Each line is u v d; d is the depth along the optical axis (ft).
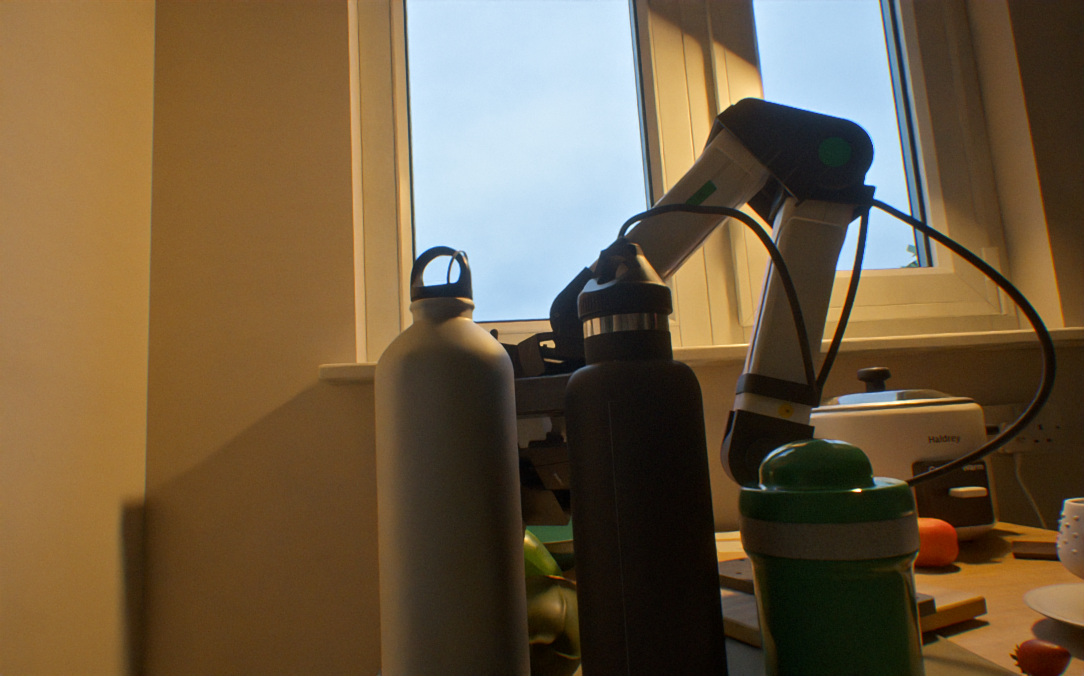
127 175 3.005
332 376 2.934
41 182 2.393
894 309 3.812
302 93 3.384
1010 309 3.917
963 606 1.580
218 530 3.032
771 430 1.729
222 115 3.322
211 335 3.158
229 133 3.312
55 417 2.406
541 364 1.849
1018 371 3.583
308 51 3.420
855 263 1.714
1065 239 3.736
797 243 1.804
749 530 1.101
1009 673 1.265
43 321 2.366
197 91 3.327
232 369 3.145
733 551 2.578
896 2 4.208
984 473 2.370
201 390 3.116
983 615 1.653
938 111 4.039
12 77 2.266
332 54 3.432
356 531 3.096
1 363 2.145
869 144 1.744
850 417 2.526
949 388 3.525
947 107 4.050
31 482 2.260
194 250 3.208
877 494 1.005
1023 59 3.885
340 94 3.405
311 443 3.133
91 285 2.676
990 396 3.543
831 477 1.045
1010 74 3.931
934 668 1.318
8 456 2.156
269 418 3.130
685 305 3.745
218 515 3.042
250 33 3.401
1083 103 3.884
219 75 3.351
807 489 1.051
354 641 3.024
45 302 2.382
